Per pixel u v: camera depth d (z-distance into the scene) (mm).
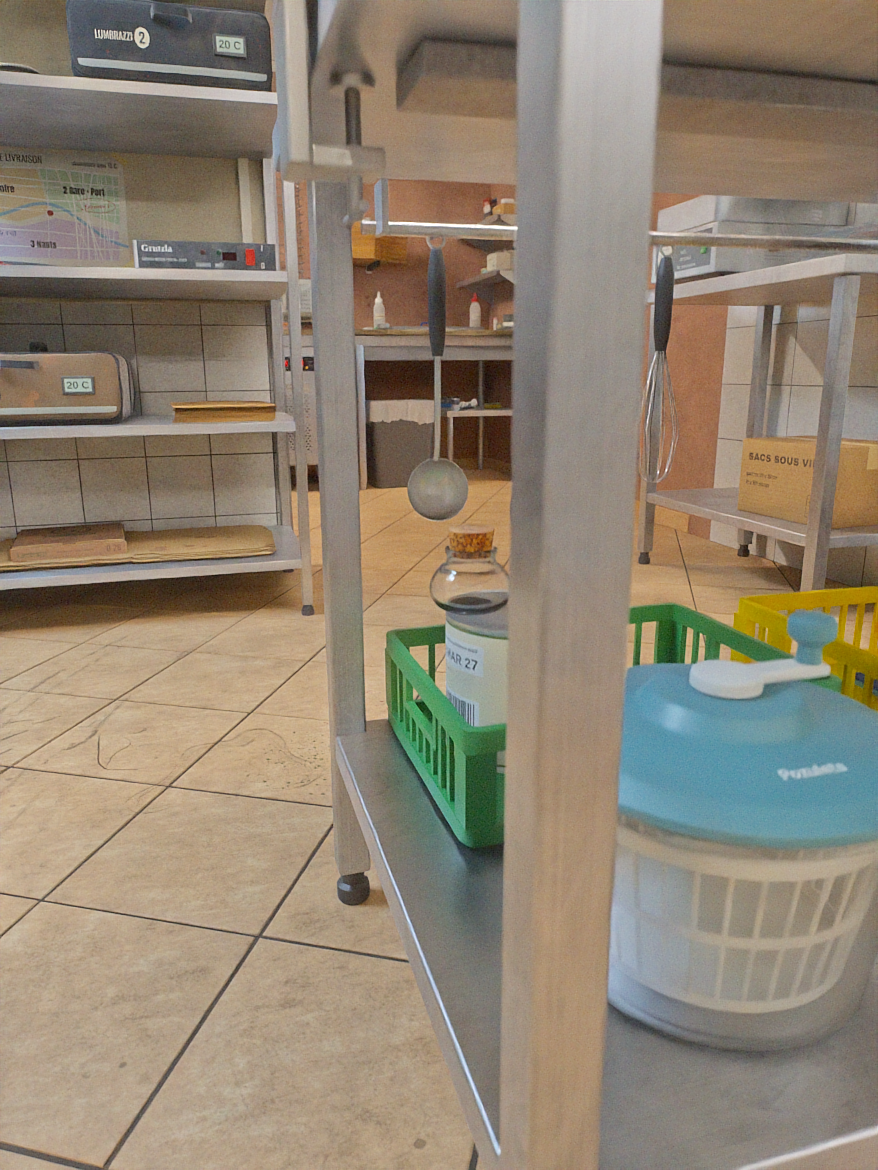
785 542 2782
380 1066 790
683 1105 477
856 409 2439
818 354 2571
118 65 1857
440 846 739
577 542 319
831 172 886
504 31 511
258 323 2566
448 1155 699
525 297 315
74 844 1168
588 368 303
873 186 956
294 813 1245
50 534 2283
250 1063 794
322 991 886
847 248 1099
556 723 336
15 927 993
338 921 999
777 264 2339
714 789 470
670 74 564
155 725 1561
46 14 2234
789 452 2192
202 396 2574
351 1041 819
